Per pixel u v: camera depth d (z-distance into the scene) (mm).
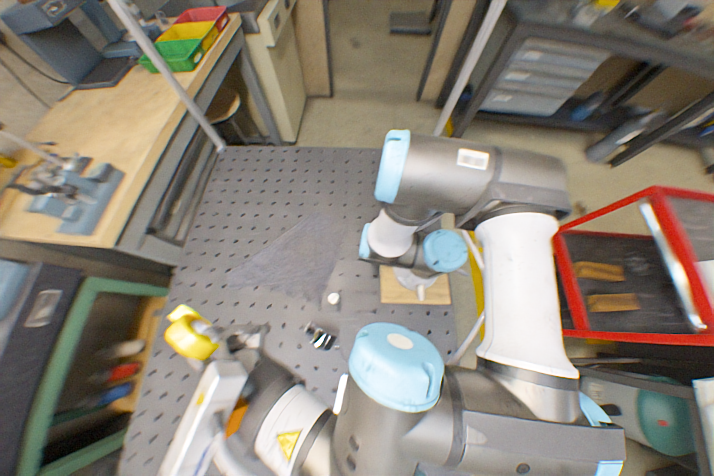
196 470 126
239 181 711
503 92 1183
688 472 764
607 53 902
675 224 477
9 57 503
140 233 536
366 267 581
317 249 596
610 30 816
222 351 223
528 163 158
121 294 953
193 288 562
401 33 2419
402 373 101
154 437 436
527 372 115
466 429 101
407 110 1878
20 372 369
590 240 865
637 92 1498
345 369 486
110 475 751
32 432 380
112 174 464
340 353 499
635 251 841
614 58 1377
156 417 446
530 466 95
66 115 606
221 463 105
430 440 100
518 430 100
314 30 1458
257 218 645
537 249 144
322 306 542
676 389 444
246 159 742
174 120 601
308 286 559
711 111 1353
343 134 1764
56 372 442
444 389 114
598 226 1408
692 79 1357
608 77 1511
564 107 1610
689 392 416
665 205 500
